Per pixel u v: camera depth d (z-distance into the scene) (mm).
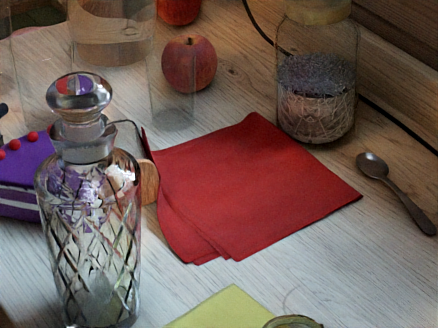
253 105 1386
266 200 1214
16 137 1347
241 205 1208
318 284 1102
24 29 2145
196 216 1195
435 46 1297
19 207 1198
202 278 1116
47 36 1561
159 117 1372
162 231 1170
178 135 1336
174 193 1227
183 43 1399
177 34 1551
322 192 1222
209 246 1155
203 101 1399
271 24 1560
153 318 1070
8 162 1215
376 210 1198
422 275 1107
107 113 1385
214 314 1066
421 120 1326
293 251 1146
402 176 1248
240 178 1250
